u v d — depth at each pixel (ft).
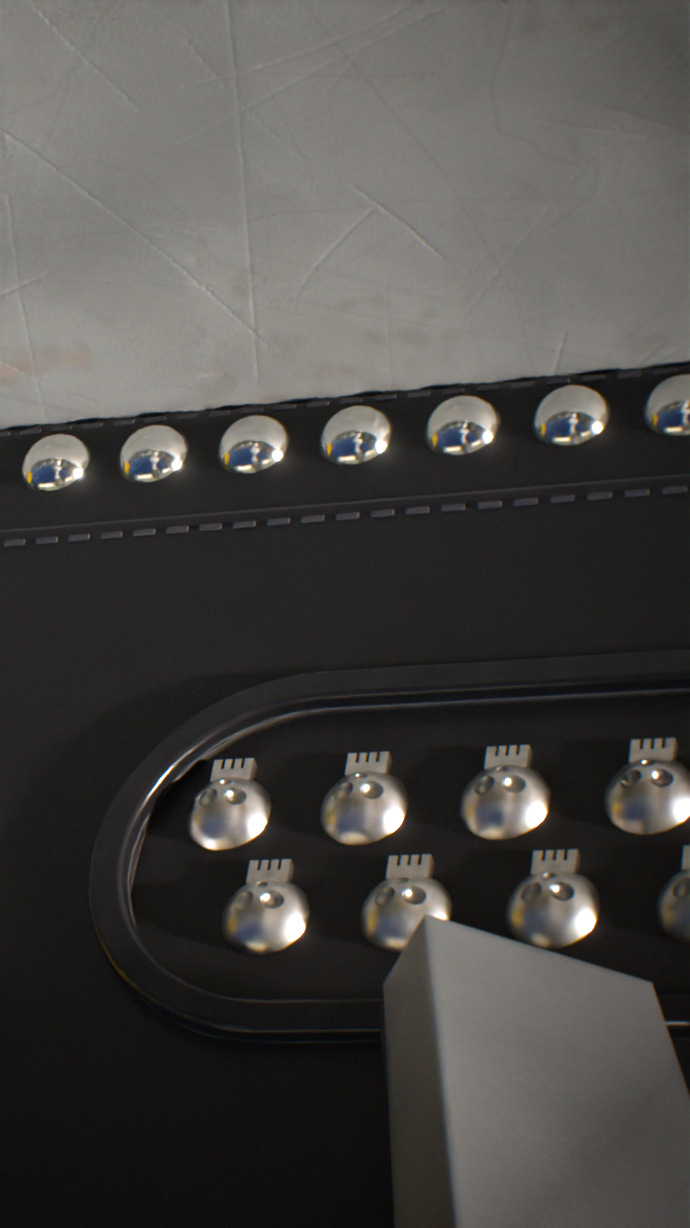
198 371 0.767
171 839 0.685
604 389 0.728
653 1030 0.583
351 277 0.731
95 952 0.669
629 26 0.656
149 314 0.755
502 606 0.693
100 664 0.725
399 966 0.592
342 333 0.746
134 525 0.752
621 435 0.717
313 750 0.687
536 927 0.631
